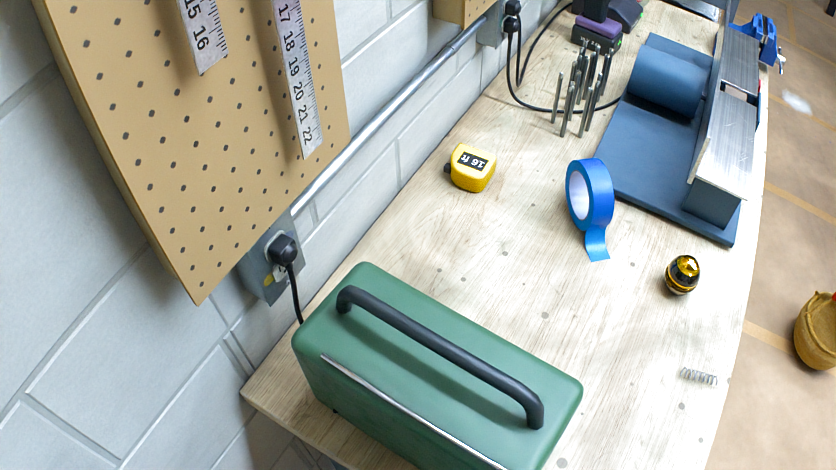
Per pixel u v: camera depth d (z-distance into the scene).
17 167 0.310
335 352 0.563
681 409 0.668
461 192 0.926
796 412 1.480
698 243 0.843
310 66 0.449
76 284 0.402
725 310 0.760
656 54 0.966
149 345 0.518
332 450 0.662
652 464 0.624
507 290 0.804
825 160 2.257
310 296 0.803
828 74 2.801
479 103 1.074
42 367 0.392
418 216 0.896
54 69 0.310
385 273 0.626
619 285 0.800
